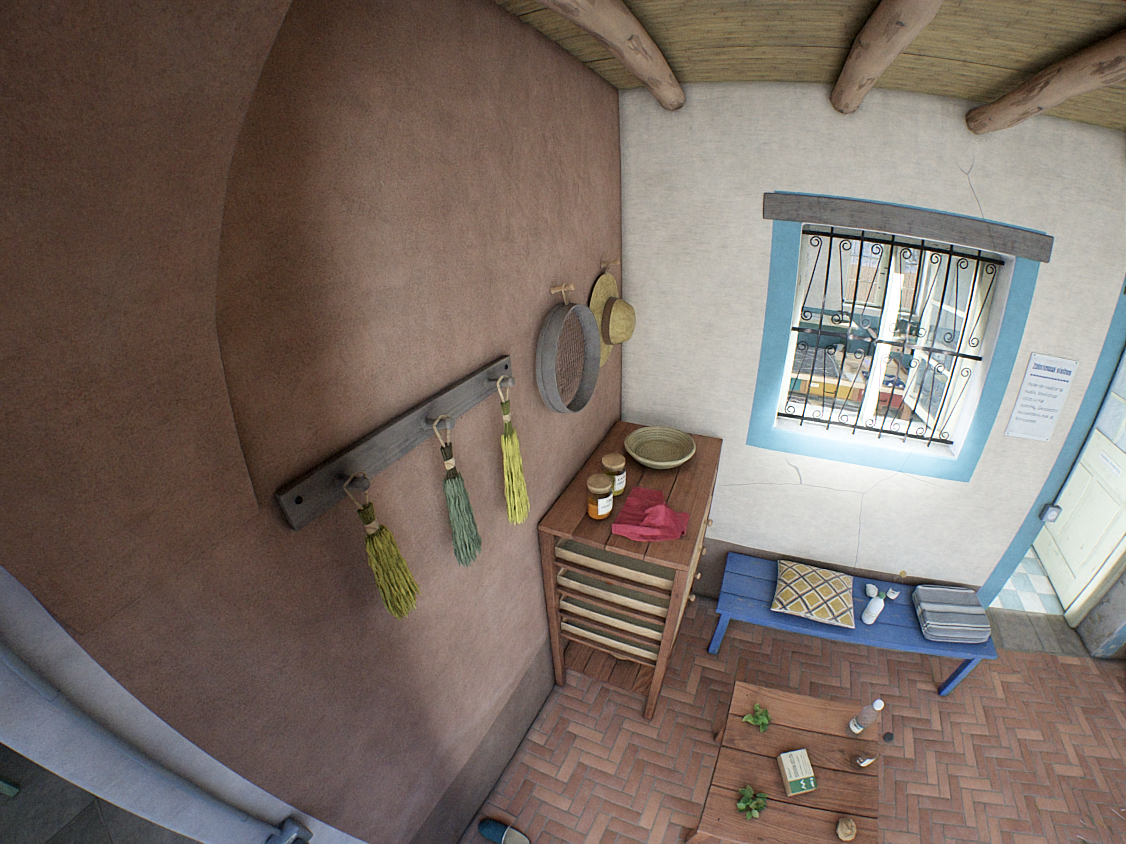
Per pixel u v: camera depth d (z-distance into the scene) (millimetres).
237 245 416
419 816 893
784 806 886
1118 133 606
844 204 1249
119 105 124
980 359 1244
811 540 1862
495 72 782
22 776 787
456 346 865
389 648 771
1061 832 627
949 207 1061
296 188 471
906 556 1637
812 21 694
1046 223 876
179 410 325
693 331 1742
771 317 1563
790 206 1348
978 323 1229
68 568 237
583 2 566
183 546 382
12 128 85
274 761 489
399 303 699
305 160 470
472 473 988
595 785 1375
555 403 1197
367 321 641
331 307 571
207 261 271
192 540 393
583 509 1424
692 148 1423
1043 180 827
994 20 439
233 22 135
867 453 1575
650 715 1627
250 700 465
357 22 458
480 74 741
